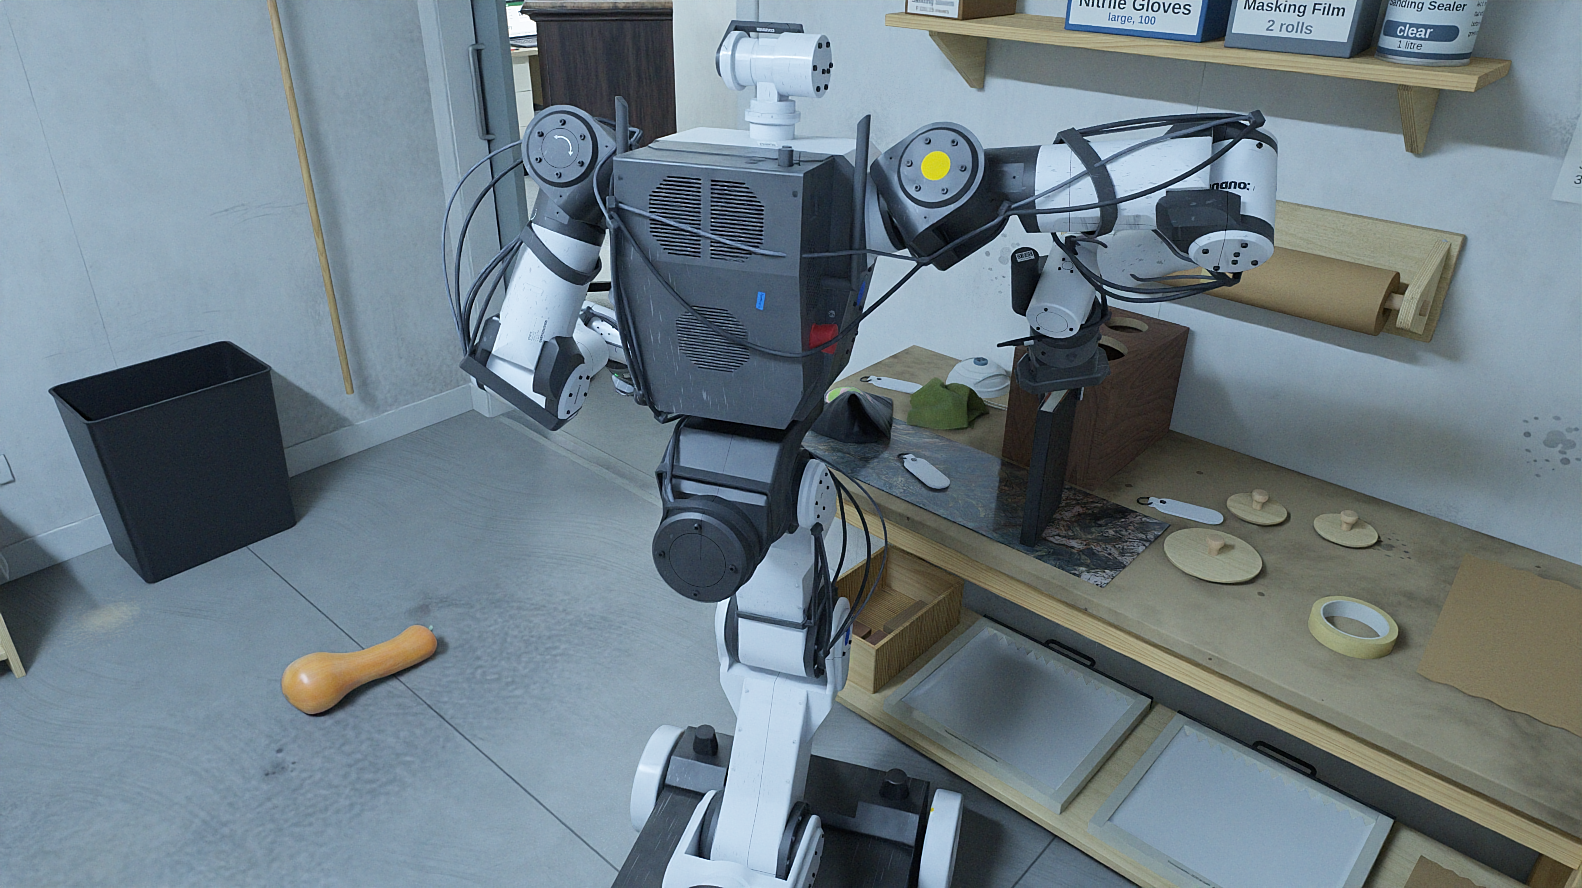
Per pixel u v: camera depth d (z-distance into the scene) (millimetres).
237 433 2701
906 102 2007
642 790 1889
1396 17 1309
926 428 1850
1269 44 1395
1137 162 1020
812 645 1522
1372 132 1497
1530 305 1439
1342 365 1632
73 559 2770
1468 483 1568
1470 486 1567
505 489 3118
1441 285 1486
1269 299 1546
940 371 2069
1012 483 1678
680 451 1212
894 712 1942
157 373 2764
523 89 6160
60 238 2533
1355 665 1298
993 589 1586
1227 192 996
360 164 3030
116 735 2205
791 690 1597
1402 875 1649
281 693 2326
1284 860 1649
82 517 2772
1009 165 1072
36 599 2615
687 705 2310
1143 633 1374
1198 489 1675
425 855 1945
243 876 1899
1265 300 1553
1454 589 1441
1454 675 1281
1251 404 1751
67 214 2528
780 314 1057
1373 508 1630
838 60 2081
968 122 1931
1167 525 1573
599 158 1157
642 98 3347
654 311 1102
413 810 2039
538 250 1217
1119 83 1718
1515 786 1125
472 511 3007
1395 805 1821
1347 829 1718
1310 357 1661
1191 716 1917
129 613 2570
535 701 2314
